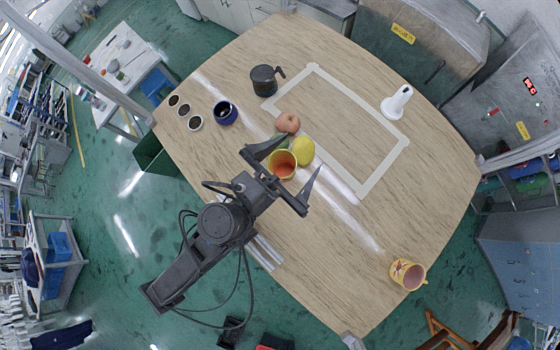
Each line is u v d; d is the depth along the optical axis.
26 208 2.080
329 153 0.640
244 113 0.701
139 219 1.637
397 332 1.185
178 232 1.572
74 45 3.043
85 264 1.614
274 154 0.544
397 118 0.623
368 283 0.543
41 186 2.038
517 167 0.646
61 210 1.827
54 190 1.930
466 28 0.430
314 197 0.618
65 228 1.576
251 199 0.251
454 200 0.553
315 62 0.716
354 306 0.531
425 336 1.116
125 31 1.266
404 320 1.204
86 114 2.084
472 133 0.954
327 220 0.599
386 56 0.808
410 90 0.500
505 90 0.449
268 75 0.607
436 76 0.646
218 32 2.000
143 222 1.626
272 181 0.331
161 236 1.581
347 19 0.798
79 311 1.486
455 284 1.188
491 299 1.022
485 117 0.614
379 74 0.680
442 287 1.211
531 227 0.570
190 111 0.731
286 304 1.368
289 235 0.603
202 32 2.041
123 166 1.777
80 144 1.978
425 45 0.575
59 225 1.788
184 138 0.709
